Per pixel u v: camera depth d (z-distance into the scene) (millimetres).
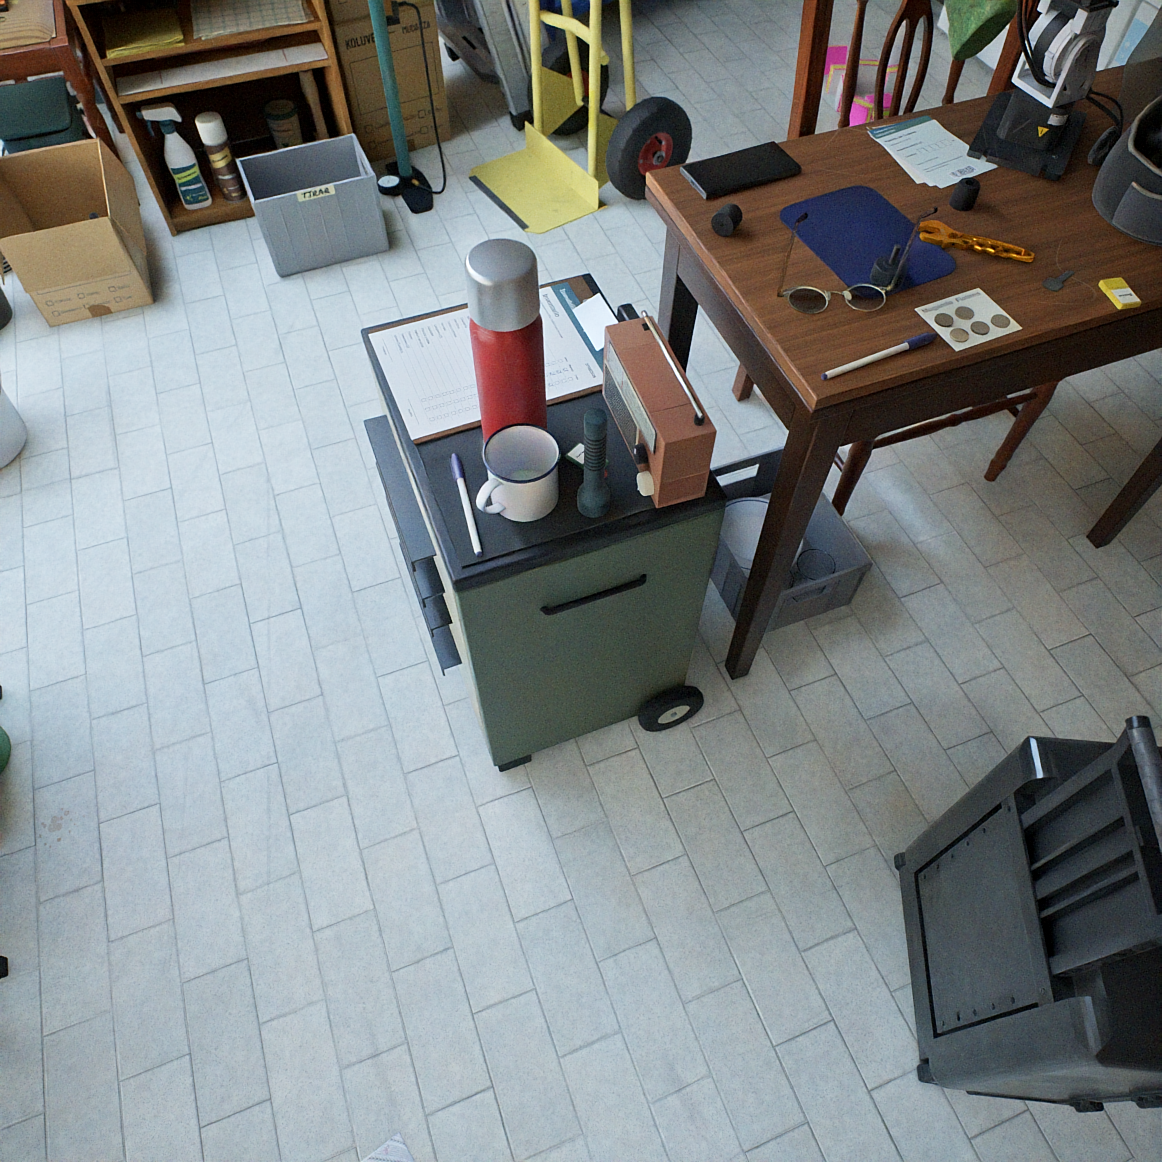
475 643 1102
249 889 1387
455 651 1346
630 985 1311
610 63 2837
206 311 2158
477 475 1060
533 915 1366
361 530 1783
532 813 1457
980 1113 1220
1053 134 1184
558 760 1509
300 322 2136
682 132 2296
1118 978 849
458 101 2706
